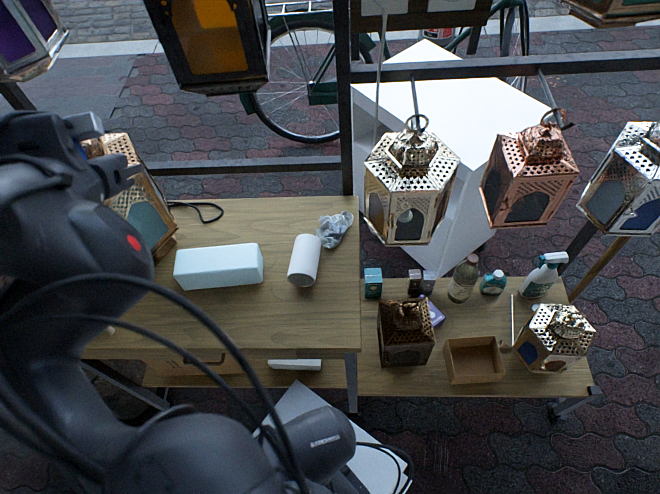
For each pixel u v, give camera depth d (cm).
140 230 101.6
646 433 156.0
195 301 108.2
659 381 165.1
